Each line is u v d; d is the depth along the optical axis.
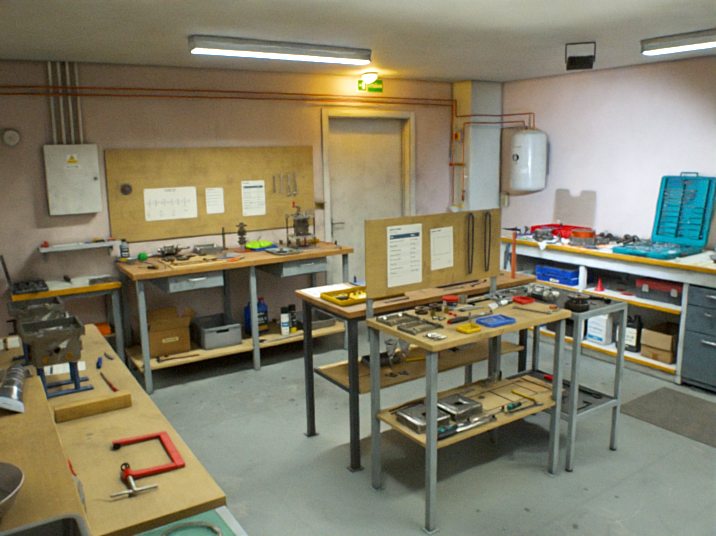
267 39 3.695
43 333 1.952
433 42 3.909
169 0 2.684
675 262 4.161
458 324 2.781
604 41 3.899
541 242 5.143
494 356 3.396
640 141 5.038
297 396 4.245
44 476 0.705
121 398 1.902
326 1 2.788
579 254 4.852
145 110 4.623
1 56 3.930
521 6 2.932
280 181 5.321
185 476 1.497
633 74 5.015
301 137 5.391
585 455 3.325
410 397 4.191
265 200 5.268
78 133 4.384
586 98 5.433
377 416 2.952
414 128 6.048
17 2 2.594
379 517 2.804
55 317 2.344
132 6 2.766
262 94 5.130
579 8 2.973
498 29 3.501
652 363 4.417
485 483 3.074
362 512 2.847
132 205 4.657
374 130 5.933
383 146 6.019
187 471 1.521
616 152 5.244
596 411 3.211
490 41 3.892
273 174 5.275
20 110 4.152
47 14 2.843
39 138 4.246
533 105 5.954
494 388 3.246
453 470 3.211
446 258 3.117
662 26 3.401
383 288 2.921
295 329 5.096
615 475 3.106
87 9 2.784
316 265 4.907
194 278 4.360
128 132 4.578
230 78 4.956
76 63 4.275
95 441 1.686
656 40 3.756
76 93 4.308
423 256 3.030
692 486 2.970
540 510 2.823
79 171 4.321
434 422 2.591
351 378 3.143
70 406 1.818
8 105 4.107
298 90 5.308
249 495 3.006
